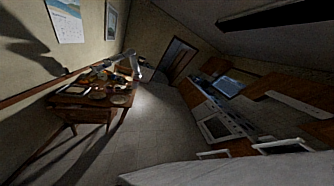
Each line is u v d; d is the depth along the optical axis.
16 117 0.501
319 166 0.208
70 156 0.826
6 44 0.367
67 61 0.700
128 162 0.964
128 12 1.617
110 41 1.332
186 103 2.810
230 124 1.427
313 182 0.156
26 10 0.386
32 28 0.427
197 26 1.672
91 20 0.787
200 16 1.282
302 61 1.178
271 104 1.468
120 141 1.108
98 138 1.039
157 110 1.932
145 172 0.668
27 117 0.560
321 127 0.914
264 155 0.408
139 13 1.665
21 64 0.437
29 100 0.534
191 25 1.761
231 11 0.911
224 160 0.501
